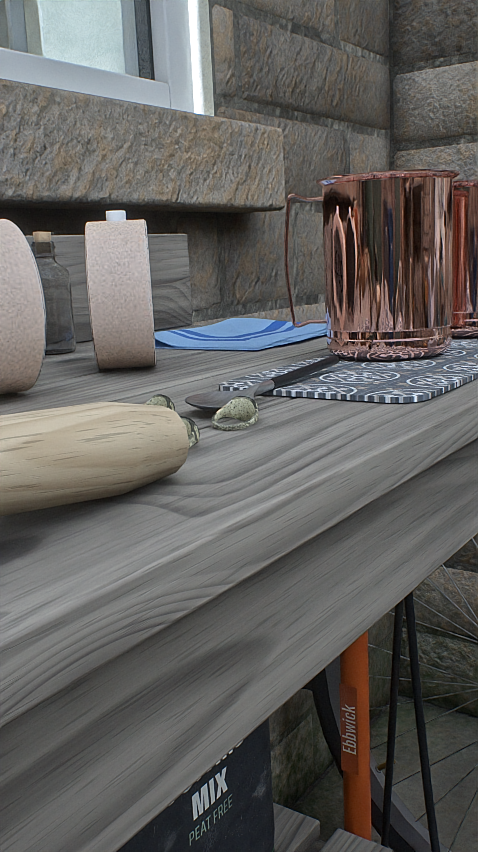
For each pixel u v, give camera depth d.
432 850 0.951
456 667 1.634
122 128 0.837
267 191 1.062
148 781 0.236
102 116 0.813
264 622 0.282
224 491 0.268
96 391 0.487
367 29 1.388
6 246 0.442
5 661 0.171
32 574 0.204
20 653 0.174
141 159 0.864
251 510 0.247
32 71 0.863
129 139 0.847
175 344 0.695
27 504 0.230
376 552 0.352
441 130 1.439
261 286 1.187
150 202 0.882
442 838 1.304
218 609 0.258
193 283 1.057
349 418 0.373
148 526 0.237
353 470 0.297
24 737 0.196
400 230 0.501
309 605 0.307
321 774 1.482
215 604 0.257
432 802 0.945
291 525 0.264
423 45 1.429
